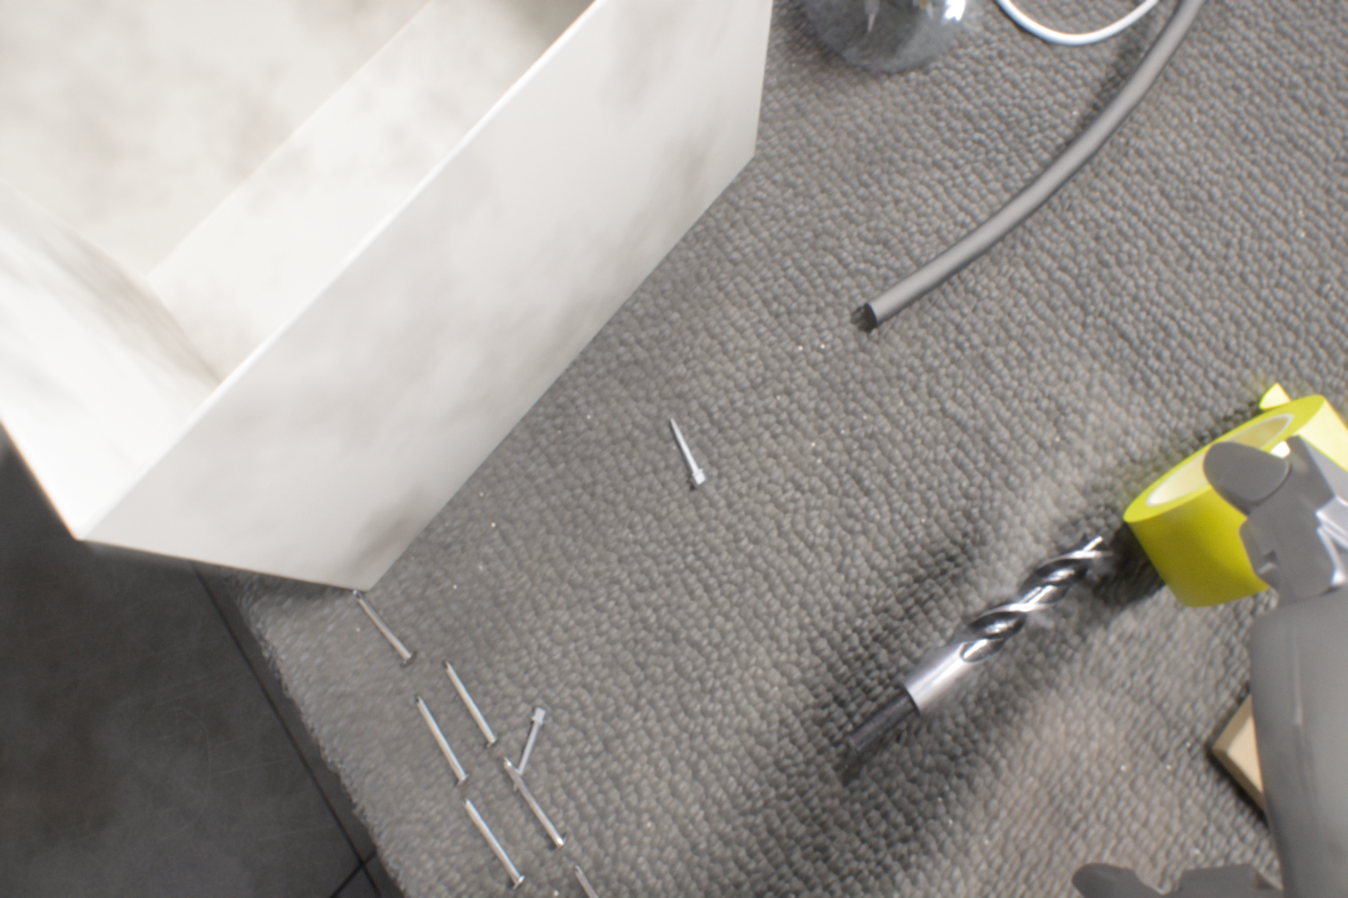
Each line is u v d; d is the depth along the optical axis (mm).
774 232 378
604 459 355
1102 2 405
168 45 314
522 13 404
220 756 1207
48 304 254
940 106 392
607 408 359
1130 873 208
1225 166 382
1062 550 341
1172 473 338
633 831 319
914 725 326
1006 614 323
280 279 373
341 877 1165
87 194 326
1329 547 169
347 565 306
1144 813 317
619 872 315
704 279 374
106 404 240
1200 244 373
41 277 264
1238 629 333
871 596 338
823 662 333
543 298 297
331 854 1173
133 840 1182
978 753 324
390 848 322
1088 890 222
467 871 316
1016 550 342
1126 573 339
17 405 195
